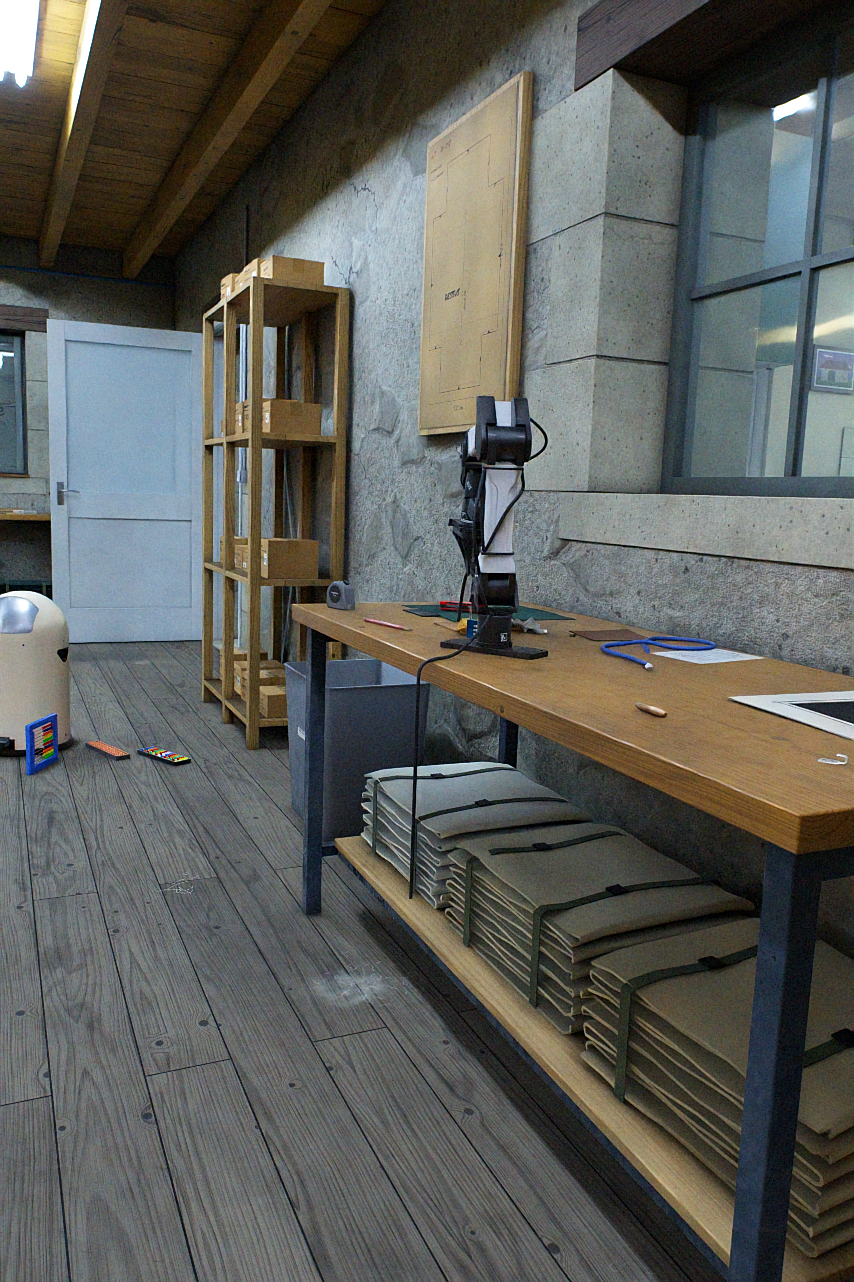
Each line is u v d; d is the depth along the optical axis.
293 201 4.696
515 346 2.723
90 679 5.394
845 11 1.948
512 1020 1.659
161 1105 1.712
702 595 2.060
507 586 1.772
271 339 5.129
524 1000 1.727
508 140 2.689
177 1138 1.627
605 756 1.192
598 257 2.369
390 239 3.588
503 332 2.746
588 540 2.440
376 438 3.774
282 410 3.962
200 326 6.826
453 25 3.063
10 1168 1.542
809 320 2.091
